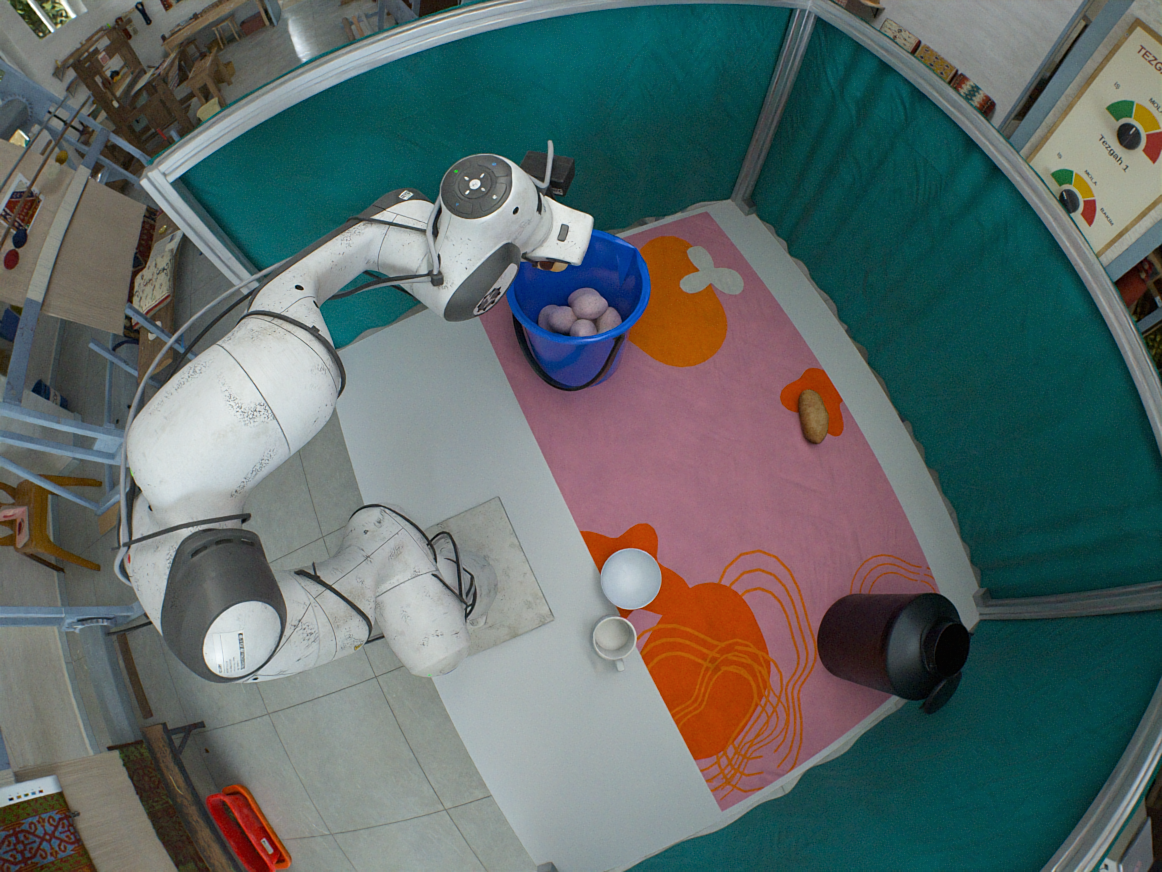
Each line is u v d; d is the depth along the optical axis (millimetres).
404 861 1222
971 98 2099
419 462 983
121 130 2027
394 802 1316
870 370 1047
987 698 569
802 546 916
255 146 518
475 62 587
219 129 417
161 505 223
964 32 1752
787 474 966
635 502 952
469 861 1239
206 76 2352
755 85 829
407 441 998
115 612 1333
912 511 932
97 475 1712
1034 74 1426
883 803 516
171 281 1638
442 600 546
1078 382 475
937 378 839
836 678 821
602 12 564
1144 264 665
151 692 1369
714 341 1068
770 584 893
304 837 1219
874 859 396
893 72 549
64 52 1430
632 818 741
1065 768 258
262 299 308
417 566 550
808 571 898
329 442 1763
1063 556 581
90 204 1369
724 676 836
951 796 412
